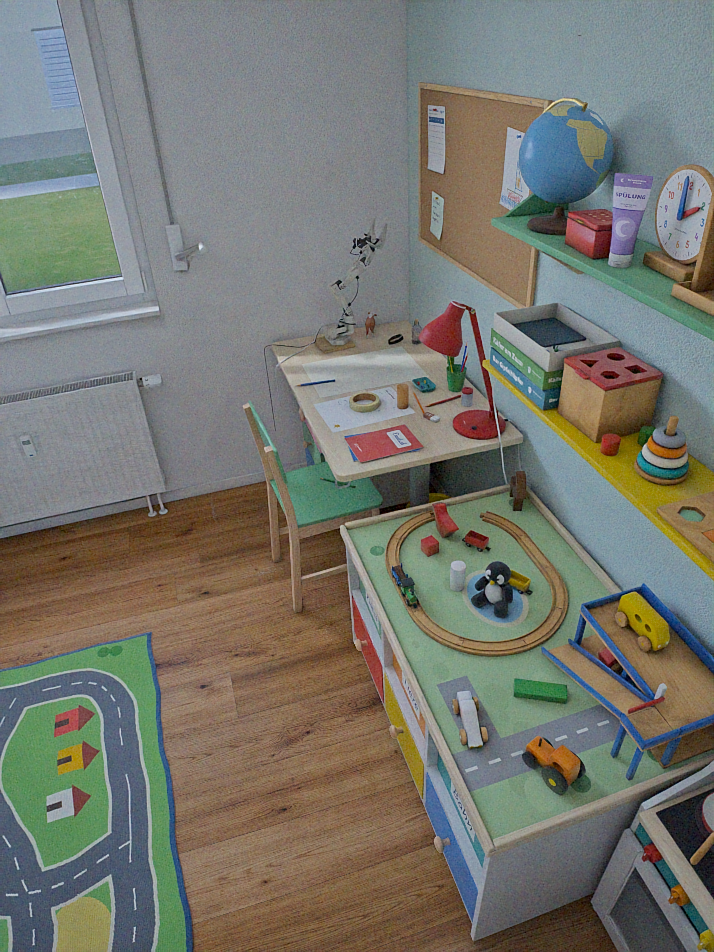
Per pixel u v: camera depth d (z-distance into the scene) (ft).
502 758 4.398
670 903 3.731
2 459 8.302
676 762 4.261
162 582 8.429
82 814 5.882
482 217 6.518
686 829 3.869
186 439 9.414
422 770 5.393
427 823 5.710
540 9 4.876
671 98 3.866
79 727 6.662
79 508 9.041
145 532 9.289
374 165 8.064
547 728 4.566
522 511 6.580
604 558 5.779
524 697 4.773
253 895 5.271
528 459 6.794
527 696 4.759
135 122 7.020
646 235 4.379
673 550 4.828
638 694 4.323
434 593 5.713
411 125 7.790
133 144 7.136
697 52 3.588
